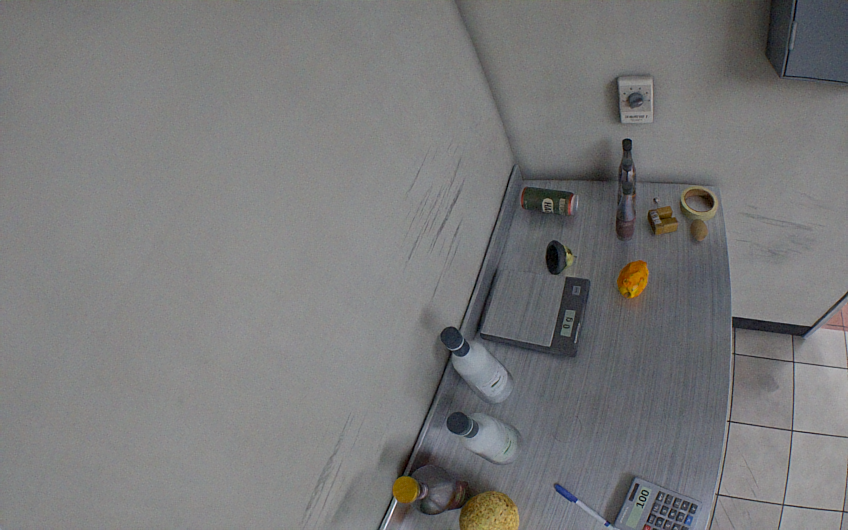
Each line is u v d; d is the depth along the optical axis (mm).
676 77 545
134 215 244
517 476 597
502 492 592
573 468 555
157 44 229
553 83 714
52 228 188
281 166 364
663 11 449
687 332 571
